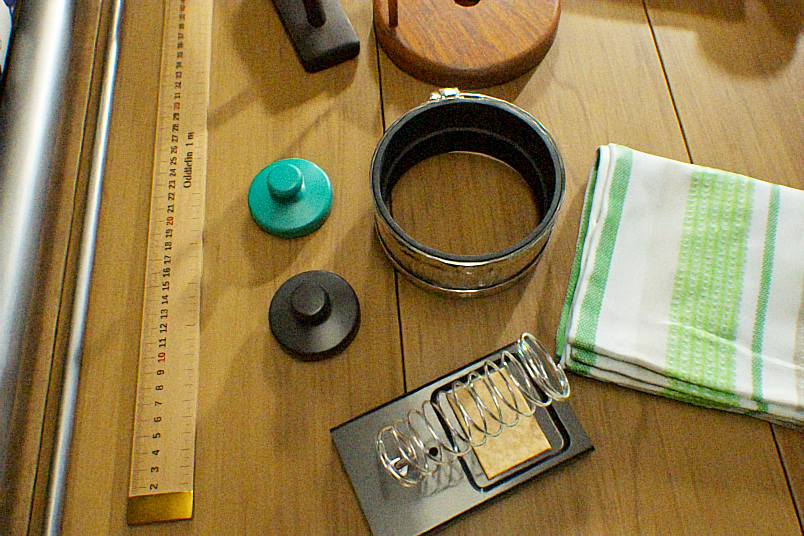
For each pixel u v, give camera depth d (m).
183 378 0.446
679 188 0.482
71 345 0.451
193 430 0.432
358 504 0.415
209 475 0.425
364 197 0.504
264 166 0.519
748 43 0.551
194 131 0.527
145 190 0.513
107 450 0.434
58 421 0.430
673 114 0.525
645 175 0.481
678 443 0.423
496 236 0.487
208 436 0.435
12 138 0.468
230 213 0.503
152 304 0.468
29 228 0.452
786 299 0.445
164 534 0.412
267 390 0.446
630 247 0.462
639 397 0.436
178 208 0.499
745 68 0.541
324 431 0.434
